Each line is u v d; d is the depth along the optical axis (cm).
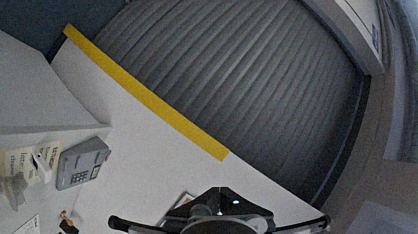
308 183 117.9
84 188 58.1
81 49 59.8
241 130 107.3
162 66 99.3
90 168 44.5
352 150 106.2
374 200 60.5
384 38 99.1
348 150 110.7
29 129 16.8
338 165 112.5
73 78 59.3
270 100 112.4
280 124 112.9
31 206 18.6
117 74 62.9
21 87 21.6
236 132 106.8
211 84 104.5
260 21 112.6
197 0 104.6
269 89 111.5
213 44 105.8
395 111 79.2
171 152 65.8
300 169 115.8
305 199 117.6
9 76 16.9
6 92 14.1
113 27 93.7
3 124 10.5
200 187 67.0
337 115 125.9
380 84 100.9
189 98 102.1
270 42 113.8
